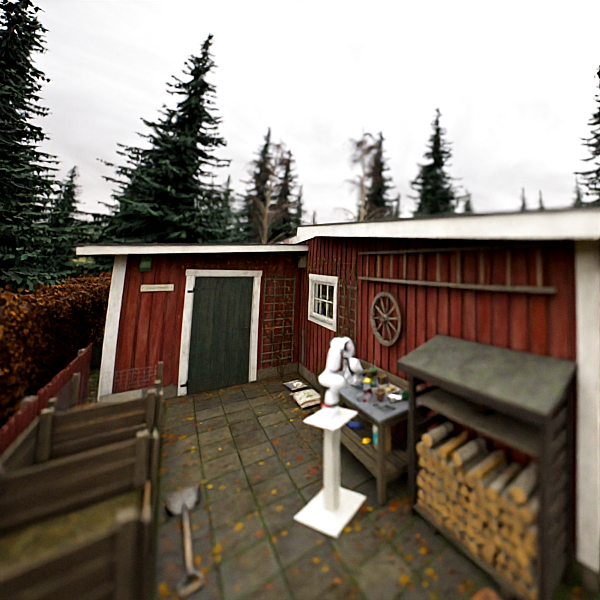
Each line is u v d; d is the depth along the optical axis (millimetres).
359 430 3075
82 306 4450
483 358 2176
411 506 2182
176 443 2839
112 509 1439
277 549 1792
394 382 3147
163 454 2636
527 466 1999
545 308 2083
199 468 2510
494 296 2432
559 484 1629
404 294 3236
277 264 5307
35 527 1273
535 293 2156
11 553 1111
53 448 1855
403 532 2009
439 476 2066
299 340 5395
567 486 1713
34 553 1125
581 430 1750
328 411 2272
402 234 2785
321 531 1976
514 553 1557
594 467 1655
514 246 2230
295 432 3312
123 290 3574
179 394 3879
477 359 2178
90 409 2047
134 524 1137
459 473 1941
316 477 2563
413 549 1867
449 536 1886
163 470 2417
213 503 2124
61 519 1338
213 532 1864
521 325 2200
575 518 1692
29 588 888
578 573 1621
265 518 2041
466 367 2092
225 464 2612
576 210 1657
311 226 4523
